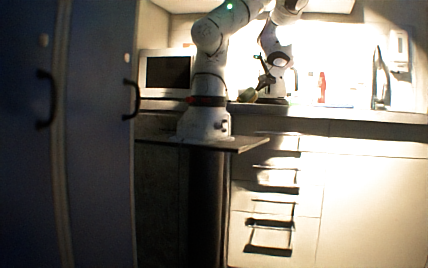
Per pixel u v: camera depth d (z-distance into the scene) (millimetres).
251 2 1015
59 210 580
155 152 1482
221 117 1053
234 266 1544
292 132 1370
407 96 1755
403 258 1281
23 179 486
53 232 559
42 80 522
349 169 1323
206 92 1047
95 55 673
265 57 1461
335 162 1335
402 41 1652
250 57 1965
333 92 1864
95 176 702
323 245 1369
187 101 1053
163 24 1999
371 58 1725
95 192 702
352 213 1330
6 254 433
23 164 486
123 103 806
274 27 1432
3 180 440
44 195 538
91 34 649
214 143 987
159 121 1466
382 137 1280
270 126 1391
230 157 1432
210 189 1074
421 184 1247
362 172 1310
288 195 1392
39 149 525
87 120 665
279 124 1381
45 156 542
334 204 1347
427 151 1232
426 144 1232
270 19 1345
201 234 1084
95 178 702
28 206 496
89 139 676
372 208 1307
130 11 792
